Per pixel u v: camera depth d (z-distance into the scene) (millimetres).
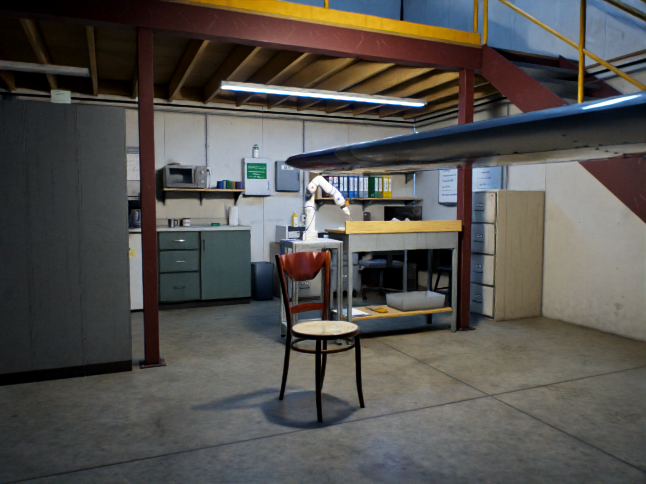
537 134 717
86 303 3422
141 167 3566
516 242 5123
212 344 4256
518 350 4063
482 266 5201
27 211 3253
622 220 4446
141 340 4381
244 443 2473
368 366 3667
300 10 3923
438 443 2470
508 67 4320
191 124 6177
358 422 2714
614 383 3295
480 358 3853
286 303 2939
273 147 6595
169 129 6081
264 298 6275
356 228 4178
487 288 5140
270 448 2422
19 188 3226
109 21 3409
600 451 2379
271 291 6307
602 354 3944
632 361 3761
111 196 3440
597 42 4926
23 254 3258
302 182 6782
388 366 3666
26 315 3286
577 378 3395
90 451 2388
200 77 5646
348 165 1185
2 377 3257
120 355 3527
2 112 3163
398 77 5094
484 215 5152
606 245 4598
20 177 3224
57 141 3292
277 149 6618
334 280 6261
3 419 2743
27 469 2220
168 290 5613
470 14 6625
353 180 6774
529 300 5241
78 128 3335
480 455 2348
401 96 5804
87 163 3370
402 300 4484
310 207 4270
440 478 2150
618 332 4510
